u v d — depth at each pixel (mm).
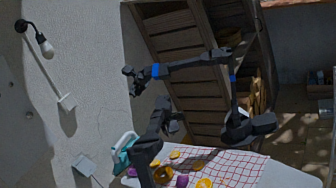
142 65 1612
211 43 1363
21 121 846
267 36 2364
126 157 1323
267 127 1083
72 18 1197
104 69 1371
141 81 1093
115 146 1299
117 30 1446
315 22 2107
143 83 1110
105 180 1346
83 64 1260
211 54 1039
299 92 2506
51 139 951
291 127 2146
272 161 944
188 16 1332
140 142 816
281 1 2306
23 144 846
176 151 1235
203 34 1354
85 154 1252
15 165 808
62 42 1156
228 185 943
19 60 974
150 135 818
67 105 1135
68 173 1160
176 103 1839
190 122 1931
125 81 1495
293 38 2366
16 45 958
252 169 958
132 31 1544
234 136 1125
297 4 2096
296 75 2606
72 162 1185
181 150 1252
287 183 817
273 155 1978
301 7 2106
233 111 1073
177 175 1112
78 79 1235
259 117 1135
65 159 1153
